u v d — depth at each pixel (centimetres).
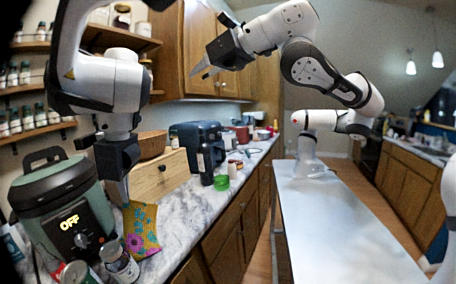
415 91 197.1
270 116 215.5
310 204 59.3
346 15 139.1
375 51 169.4
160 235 40.4
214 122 90.8
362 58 189.5
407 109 244.9
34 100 23.1
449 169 9.8
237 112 218.1
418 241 89.8
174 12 59.0
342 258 32.8
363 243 35.9
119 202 50.2
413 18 98.0
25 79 16.1
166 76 72.0
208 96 97.4
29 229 11.2
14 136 15.1
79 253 20.2
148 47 63.4
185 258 39.2
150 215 40.1
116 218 44.5
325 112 68.5
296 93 307.9
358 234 39.8
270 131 179.3
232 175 78.9
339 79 28.8
